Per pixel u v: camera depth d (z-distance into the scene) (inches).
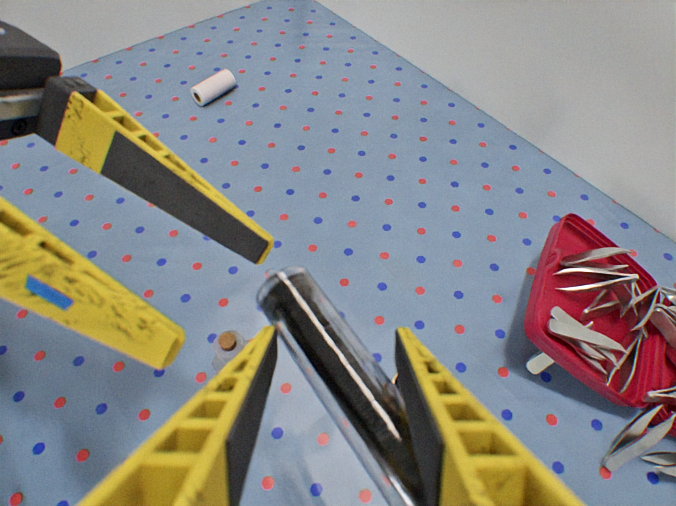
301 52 30.59
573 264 17.84
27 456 15.77
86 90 7.64
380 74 29.24
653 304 17.65
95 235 21.45
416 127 26.26
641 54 18.73
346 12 32.54
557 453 16.11
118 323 4.87
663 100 18.95
